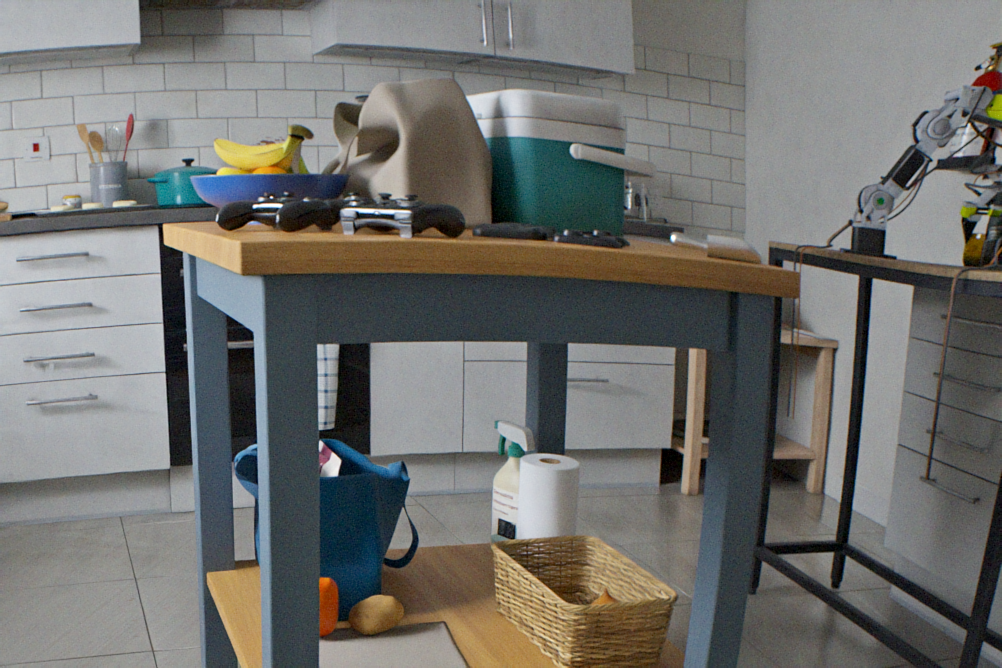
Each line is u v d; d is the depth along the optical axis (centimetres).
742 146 342.6
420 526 307.4
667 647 167.5
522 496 190.7
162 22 309.4
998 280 149.9
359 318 124.9
